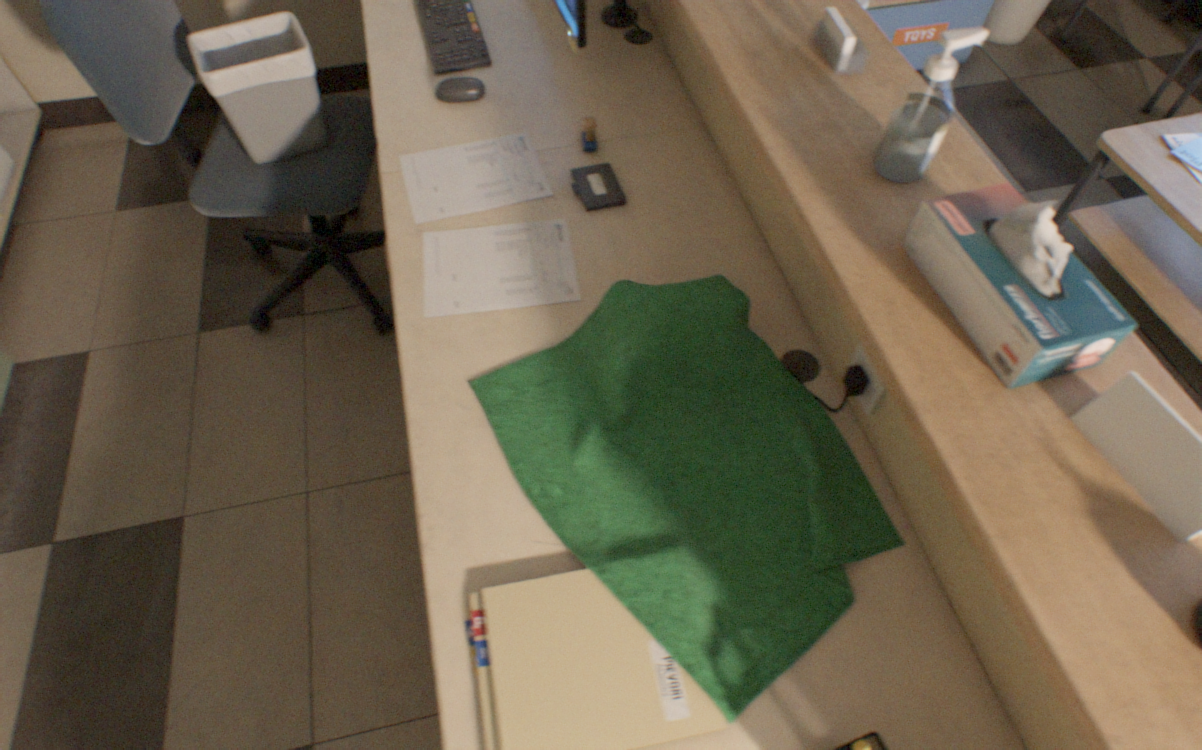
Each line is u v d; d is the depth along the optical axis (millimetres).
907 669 970
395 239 1417
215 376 2130
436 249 1401
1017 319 777
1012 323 786
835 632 997
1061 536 717
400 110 1646
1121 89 2936
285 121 1844
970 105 2877
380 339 2209
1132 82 2962
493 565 1049
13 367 2145
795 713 939
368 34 1820
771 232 1384
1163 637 663
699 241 1416
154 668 1670
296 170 1901
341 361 2162
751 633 992
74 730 1598
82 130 2766
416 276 1363
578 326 1297
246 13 2594
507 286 1348
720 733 925
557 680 944
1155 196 1985
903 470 1079
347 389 2106
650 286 1187
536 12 1880
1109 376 826
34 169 2638
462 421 1185
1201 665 650
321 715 1615
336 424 2040
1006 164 2677
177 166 2653
